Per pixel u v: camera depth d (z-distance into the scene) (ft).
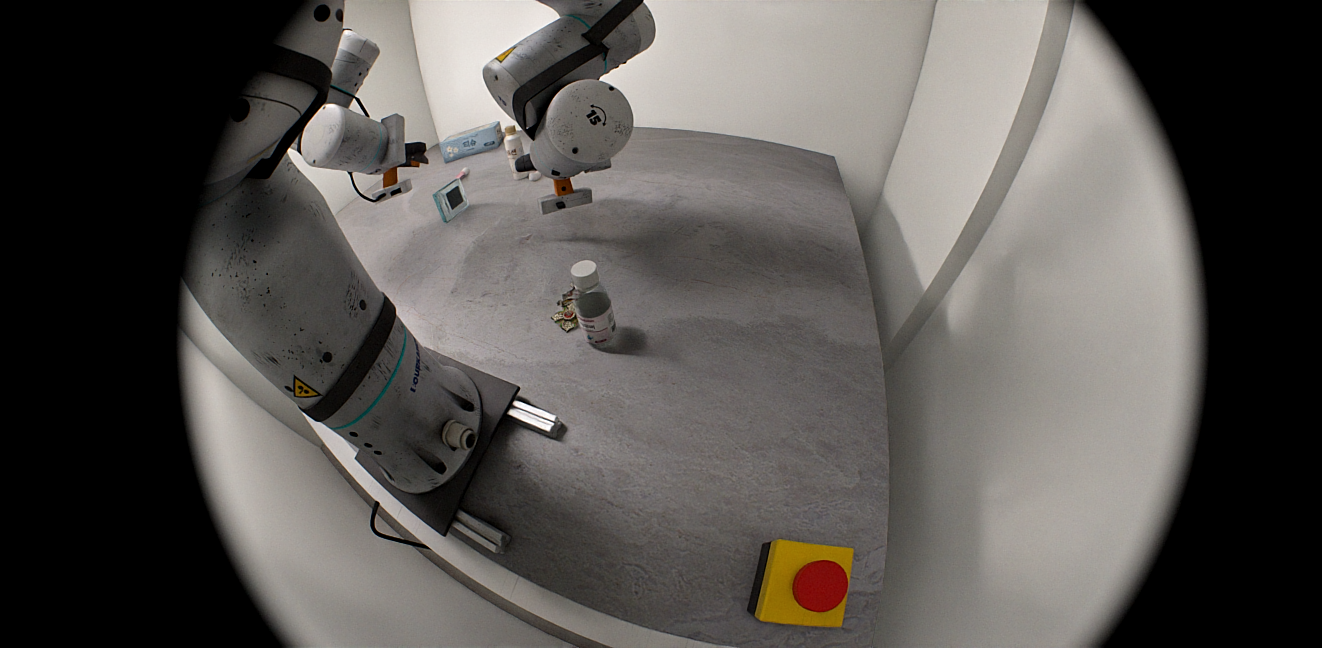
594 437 1.046
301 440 2.293
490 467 0.935
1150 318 0.373
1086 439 0.638
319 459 2.376
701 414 1.123
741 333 1.364
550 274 1.567
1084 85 0.466
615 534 0.846
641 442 1.046
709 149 2.827
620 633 0.656
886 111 2.632
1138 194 0.362
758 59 2.637
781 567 0.659
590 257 1.660
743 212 2.020
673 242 1.763
